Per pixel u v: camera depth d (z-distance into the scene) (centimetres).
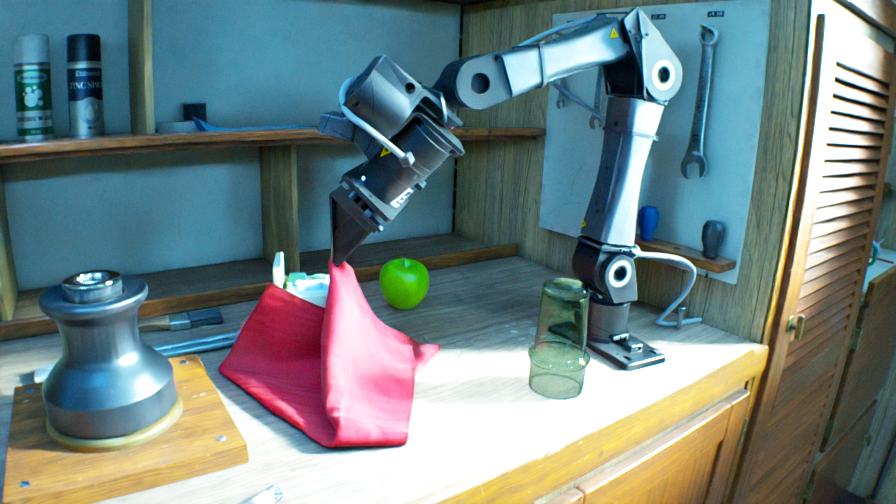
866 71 81.9
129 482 43.4
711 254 80.7
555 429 57.8
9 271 80.7
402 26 121.0
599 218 73.9
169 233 103.0
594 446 55.4
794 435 101.5
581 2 99.7
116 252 97.9
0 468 43.9
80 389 45.2
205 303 86.0
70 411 44.4
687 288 79.8
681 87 84.8
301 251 120.2
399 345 73.6
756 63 74.0
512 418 59.8
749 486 91.6
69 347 46.1
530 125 115.4
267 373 66.4
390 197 63.1
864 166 91.4
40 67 74.9
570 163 106.5
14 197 85.0
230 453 48.6
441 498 44.5
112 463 44.3
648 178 92.5
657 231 92.4
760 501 100.1
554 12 105.5
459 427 57.8
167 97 96.9
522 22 113.0
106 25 87.4
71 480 41.3
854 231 95.1
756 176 77.6
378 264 103.9
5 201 84.0
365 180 62.8
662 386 67.2
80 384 45.4
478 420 59.3
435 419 59.2
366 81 56.3
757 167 77.3
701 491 79.1
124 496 43.4
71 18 83.6
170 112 97.9
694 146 81.5
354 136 62.7
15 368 62.3
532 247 119.6
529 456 50.2
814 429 111.4
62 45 83.9
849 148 85.4
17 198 85.4
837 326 101.8
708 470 78.4
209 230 107.5
